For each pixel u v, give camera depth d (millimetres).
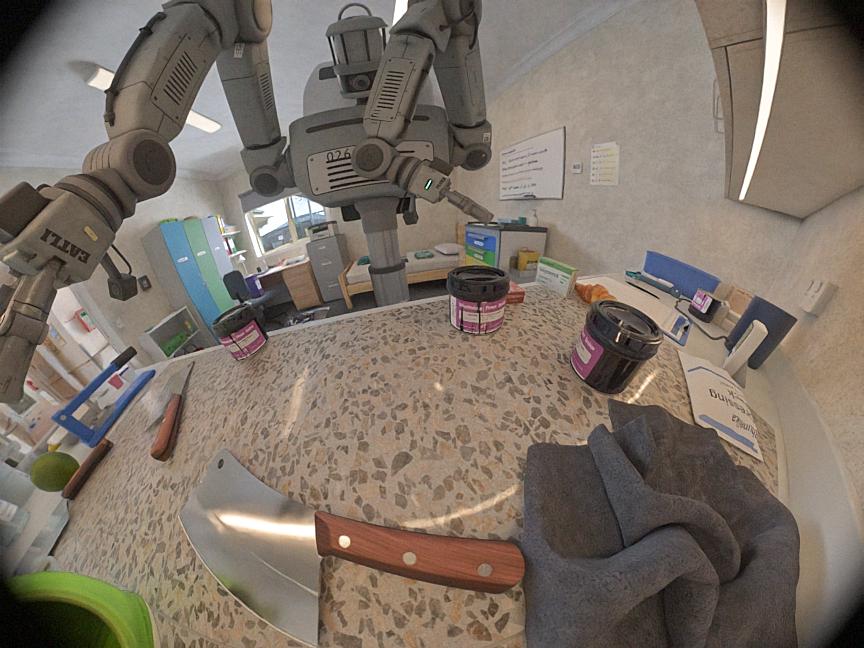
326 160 264
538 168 1111
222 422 113
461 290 215
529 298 336
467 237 1691
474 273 246
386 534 59
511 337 238
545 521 56
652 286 416
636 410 113
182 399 112
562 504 69
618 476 59
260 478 81
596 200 799
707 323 203
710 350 138
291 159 244
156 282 598
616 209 697
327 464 107
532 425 132
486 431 134
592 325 144
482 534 67
